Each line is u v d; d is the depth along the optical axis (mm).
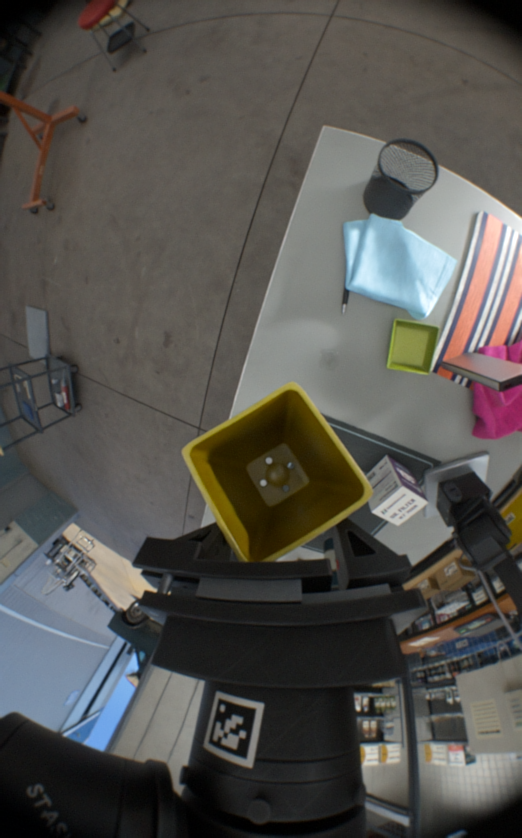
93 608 7760
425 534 469
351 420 396
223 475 164
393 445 391
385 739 1106
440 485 371
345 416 396
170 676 1708
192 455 130
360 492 112
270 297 340
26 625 3557
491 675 462
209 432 129
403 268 255
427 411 348
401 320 285
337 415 399
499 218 171
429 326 277
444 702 1122
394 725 1274
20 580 3555
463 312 260
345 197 239
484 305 241
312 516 129
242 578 68
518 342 227
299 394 130
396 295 274
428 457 380
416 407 351
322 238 279
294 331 355
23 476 3321
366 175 213
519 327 230
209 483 130
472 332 267
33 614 3916
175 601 60
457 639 894
